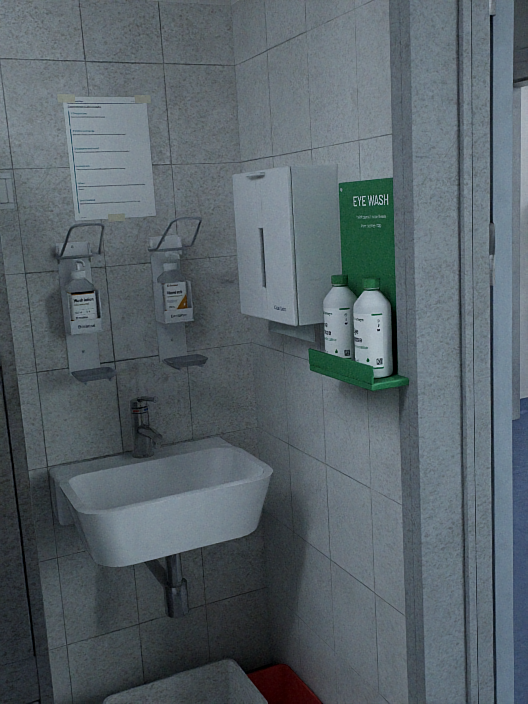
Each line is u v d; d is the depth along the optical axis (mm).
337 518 1892
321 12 1661
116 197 1992
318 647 2084
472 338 1525
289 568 2188
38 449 1998
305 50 1741
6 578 1393
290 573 2187
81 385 2023
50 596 2067
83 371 1945
